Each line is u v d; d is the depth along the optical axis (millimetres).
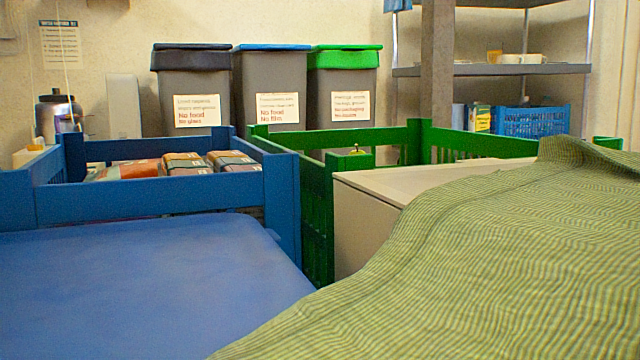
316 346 165
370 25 2520
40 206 350
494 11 2728
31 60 2083
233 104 2370
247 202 396
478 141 660
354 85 2129
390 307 183
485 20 2719
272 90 2023
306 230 471
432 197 245
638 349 123
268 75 2007
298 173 406
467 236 199
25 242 317
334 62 2068
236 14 2309
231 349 162
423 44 788
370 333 171
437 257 198
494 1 2416
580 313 140
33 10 2057
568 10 2530
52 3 2074
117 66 2188
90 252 295
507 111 2314
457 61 2273
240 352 159
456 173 342
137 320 207
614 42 2297
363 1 2488
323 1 2426
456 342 157
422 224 223
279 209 405
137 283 246
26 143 2126
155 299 227
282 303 221
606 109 2363
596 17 2378
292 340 167
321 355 161
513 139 596
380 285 197
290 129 2077
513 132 2593
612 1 2292
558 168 332
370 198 297
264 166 396
